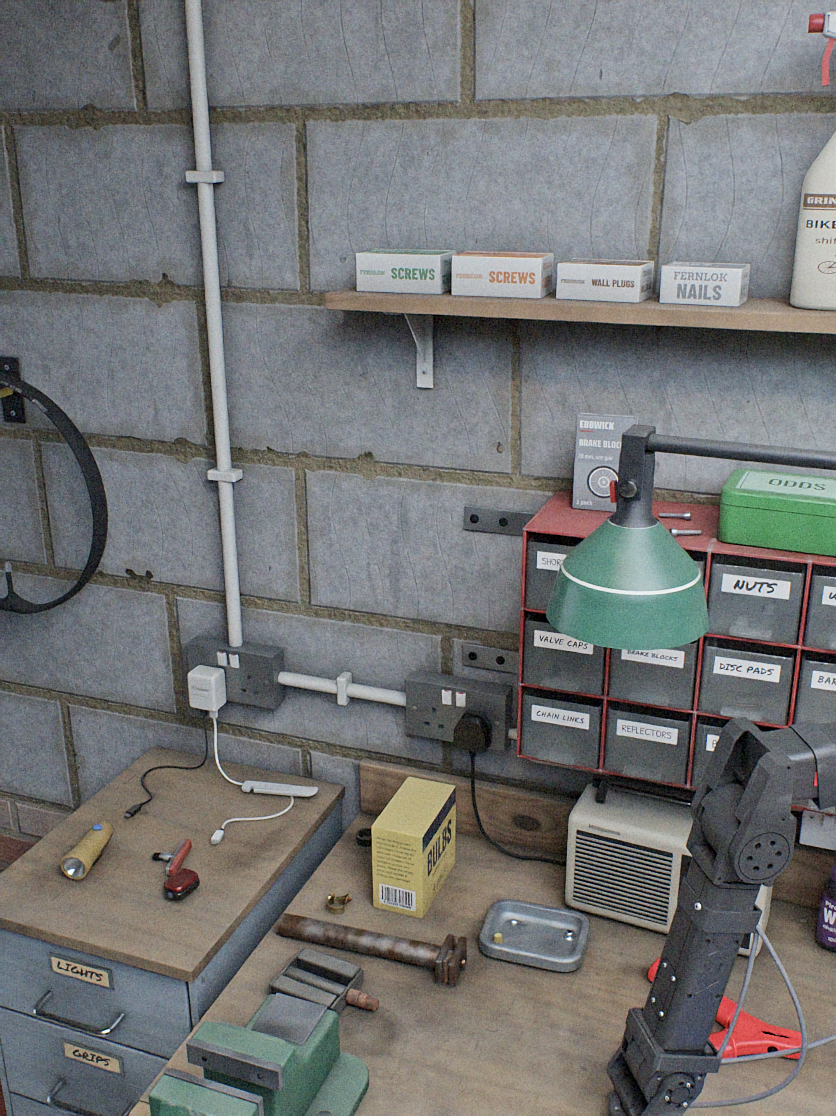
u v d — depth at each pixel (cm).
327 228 141.4
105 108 147.1
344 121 136.1
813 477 124.8
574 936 139.9
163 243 150.5
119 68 144.5
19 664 185.9
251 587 163.8
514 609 149.5
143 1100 116.5
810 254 113.6
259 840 155.3
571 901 144.1
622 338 132.6
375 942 135.8
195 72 138.3
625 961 136.2
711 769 101.1
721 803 99.3
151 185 148.3
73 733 186.6
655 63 121.7
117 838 155.9
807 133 118.6
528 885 150.4
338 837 169.7
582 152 127.4
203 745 177.1
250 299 148.6
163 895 143.9
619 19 121.5
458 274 127.0
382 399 146.4
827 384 126.1
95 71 145.8
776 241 123.1
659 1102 103.6
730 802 98.9
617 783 140.6
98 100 147.0
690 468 134.8
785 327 113.5
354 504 153.1
